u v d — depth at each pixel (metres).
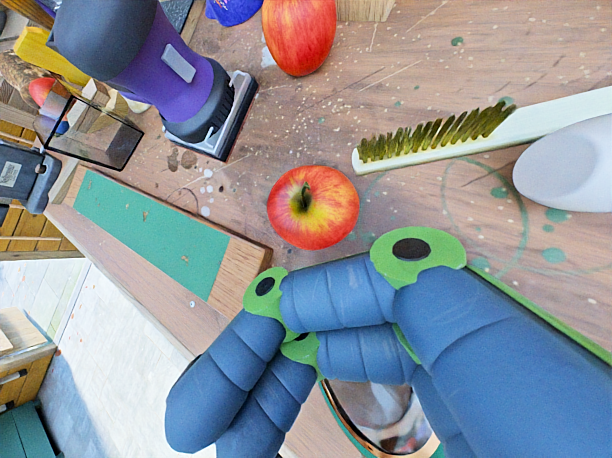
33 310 2.178
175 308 0.204
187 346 0.191
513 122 0.113
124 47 0.115
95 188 0.268
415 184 0.138
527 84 0.123
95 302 1.760
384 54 0.162
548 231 0.109
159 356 1.371
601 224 0.102
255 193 0.189
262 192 0.186
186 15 0.257
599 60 0.112
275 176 0.183
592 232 0.103
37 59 0.301
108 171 0.301
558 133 0.087
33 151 0.374
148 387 1.364
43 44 0.282
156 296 0.218
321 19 0.139
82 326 1.776
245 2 0.218
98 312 1.719
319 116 0.176
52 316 2.003
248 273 0.155
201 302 0.193
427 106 0.143
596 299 0.098
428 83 0.145
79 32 0.107
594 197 0.079
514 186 0.117
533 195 0.097
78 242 0.305
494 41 0.133
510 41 0.130
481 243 0.119
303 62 0.162
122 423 1.403
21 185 0.355
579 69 0.115
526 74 0.124
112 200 0.246
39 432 1.639
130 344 1.501
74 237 0.309
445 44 0.145
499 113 0.102
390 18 0.165
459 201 0.126
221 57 0.241
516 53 0.127
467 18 0.142
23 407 1.742
